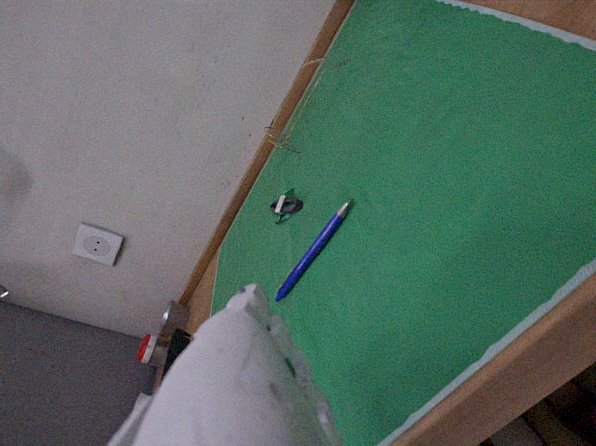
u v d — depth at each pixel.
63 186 0.768
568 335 0.165
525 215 0.189
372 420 0.231
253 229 0.635
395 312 0.248
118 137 0.722
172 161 0.756
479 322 0.190
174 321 0.846
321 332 0.321
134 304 0.954
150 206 0.807
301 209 0.469
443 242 0.232
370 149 0.364
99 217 0.813
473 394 0.184
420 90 0.322
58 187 0.769
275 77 0.684
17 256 0.851
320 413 0.169
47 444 0.751
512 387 0.183
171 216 0.824
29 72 0.651
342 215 0.351
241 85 0.687
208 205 0.816
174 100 0.693
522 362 0.173
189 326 0.813
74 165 0.746
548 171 0.187
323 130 0.505
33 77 0.655
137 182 0.775
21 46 0.629
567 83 0.196
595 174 0.166
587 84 0.186
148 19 0.621
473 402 0.188
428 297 0.227
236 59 0.663
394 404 0.220
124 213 0.812
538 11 0.234
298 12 0.631
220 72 0.673
